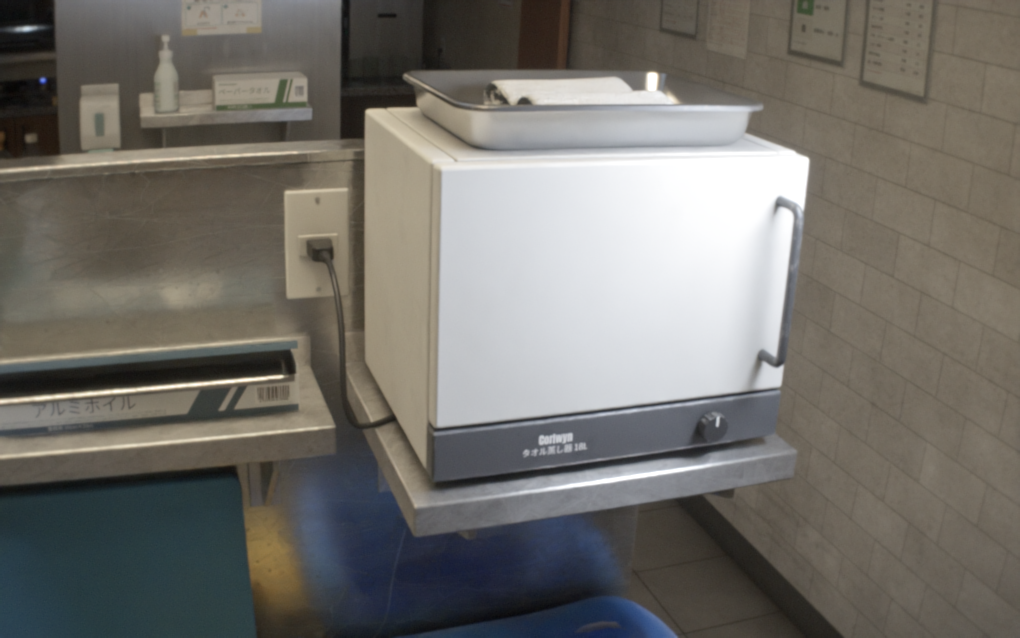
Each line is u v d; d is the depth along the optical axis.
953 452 2.077
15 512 1.107
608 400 0.954
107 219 1.065
